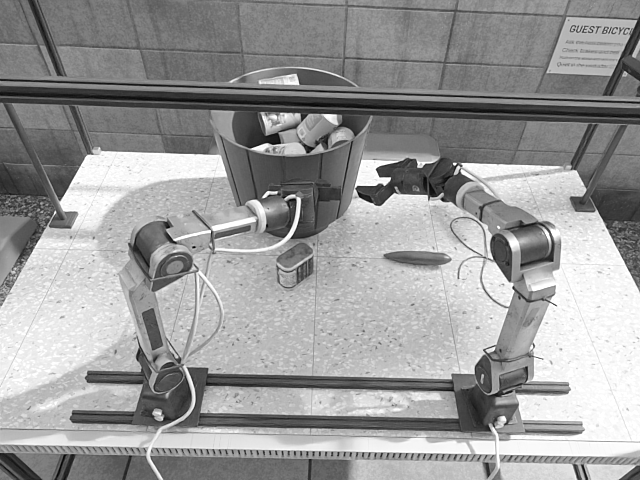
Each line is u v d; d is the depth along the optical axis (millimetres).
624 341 1200
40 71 2070
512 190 1571
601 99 484
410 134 2082
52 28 1939
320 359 1138
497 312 1246
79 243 1354
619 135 1340
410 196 1534
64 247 1342
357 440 1017
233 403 1059
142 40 1965
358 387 1085
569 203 1538
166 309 1217
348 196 1327
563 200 1547
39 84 465
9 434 1001
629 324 1235
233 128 1366
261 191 1205
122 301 1228
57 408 1038
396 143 2024
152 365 900
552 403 1084
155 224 774
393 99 471
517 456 1026
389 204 1506
